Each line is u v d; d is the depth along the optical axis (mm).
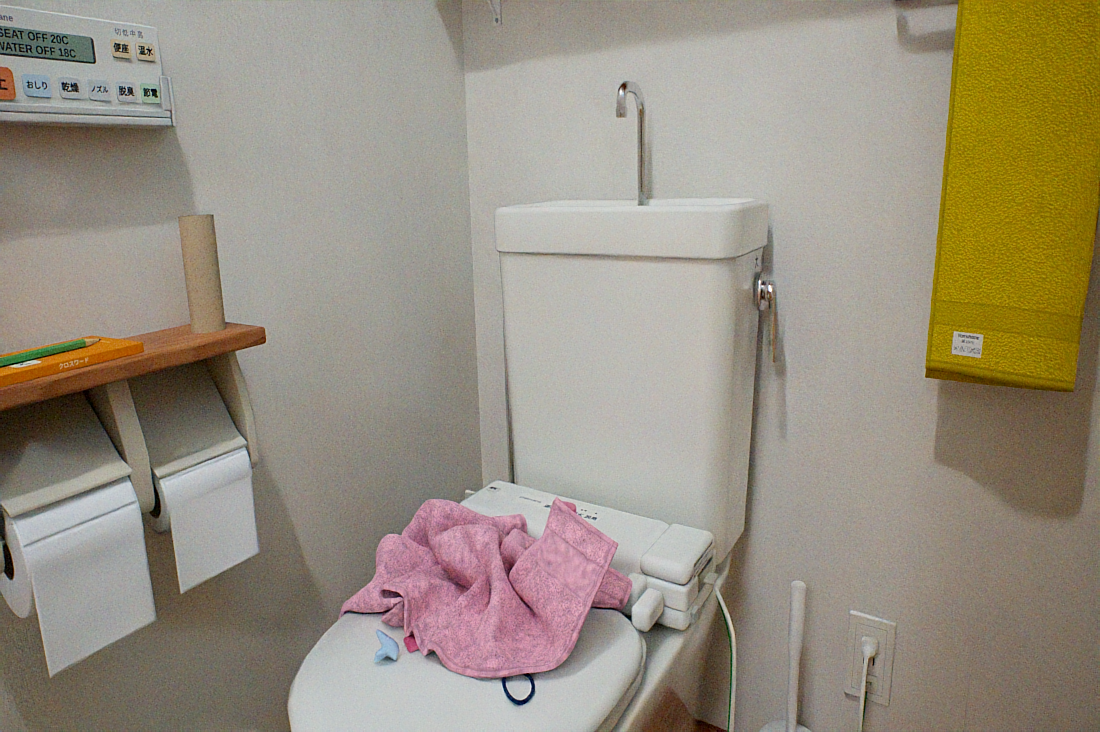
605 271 1013
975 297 859
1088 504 902
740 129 1066
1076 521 913
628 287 998
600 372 1052
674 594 893
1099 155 770
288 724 1097
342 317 1126
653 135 1144
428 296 1296
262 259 991
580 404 1084
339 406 1136
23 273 741
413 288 1260
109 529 716
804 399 1084
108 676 852
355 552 1192
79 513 697
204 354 797
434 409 1337
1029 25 782
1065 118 778
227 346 821
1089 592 918
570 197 1250
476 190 1362
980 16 806
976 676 1015
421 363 1295
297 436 1069
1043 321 812
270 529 1040
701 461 990
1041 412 914
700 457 990
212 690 977
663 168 1145
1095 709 938
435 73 1261
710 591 966
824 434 1077
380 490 1231
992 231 837
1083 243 787
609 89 1172
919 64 921
